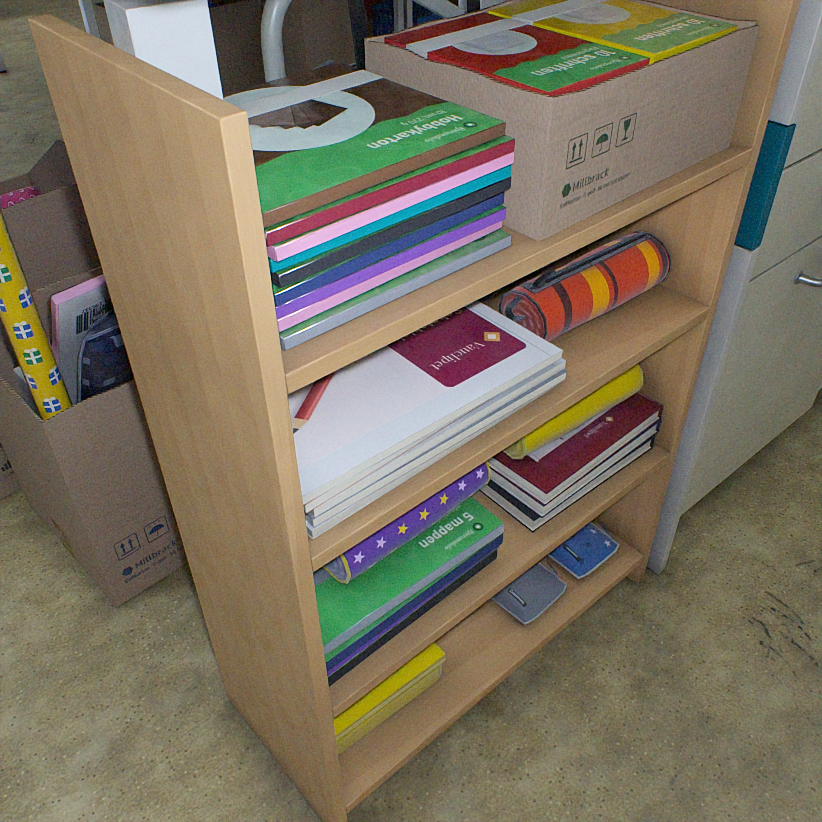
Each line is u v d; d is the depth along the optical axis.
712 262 0.973
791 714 1.174
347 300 0.625
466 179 0.641
